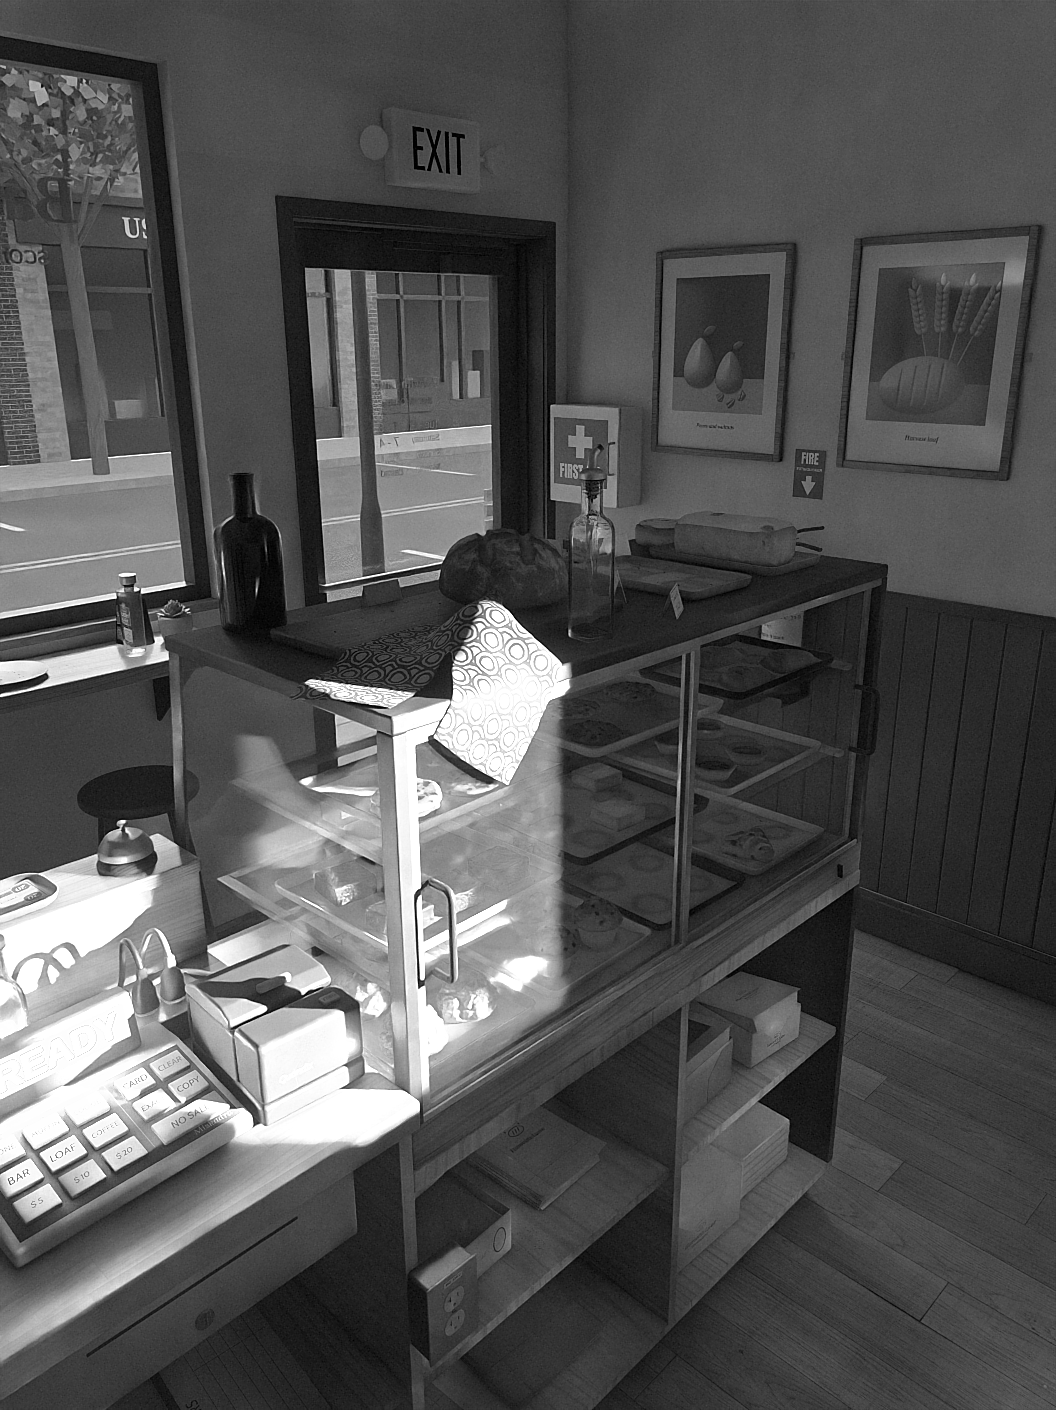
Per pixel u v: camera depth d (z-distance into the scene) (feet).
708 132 10.459
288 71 9.218
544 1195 5.711
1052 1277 7.155
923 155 9.136
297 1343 4.988
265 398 9.722
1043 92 8.417
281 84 9.198
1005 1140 8.360
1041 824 9.749
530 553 5.035
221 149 8.949
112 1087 4.099
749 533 6.138
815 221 9.920
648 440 11.790
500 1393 5.913
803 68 9.676
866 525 10.253
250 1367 4.849
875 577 6.230
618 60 10.968
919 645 10.161
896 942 11.013
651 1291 6.415
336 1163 4.019
